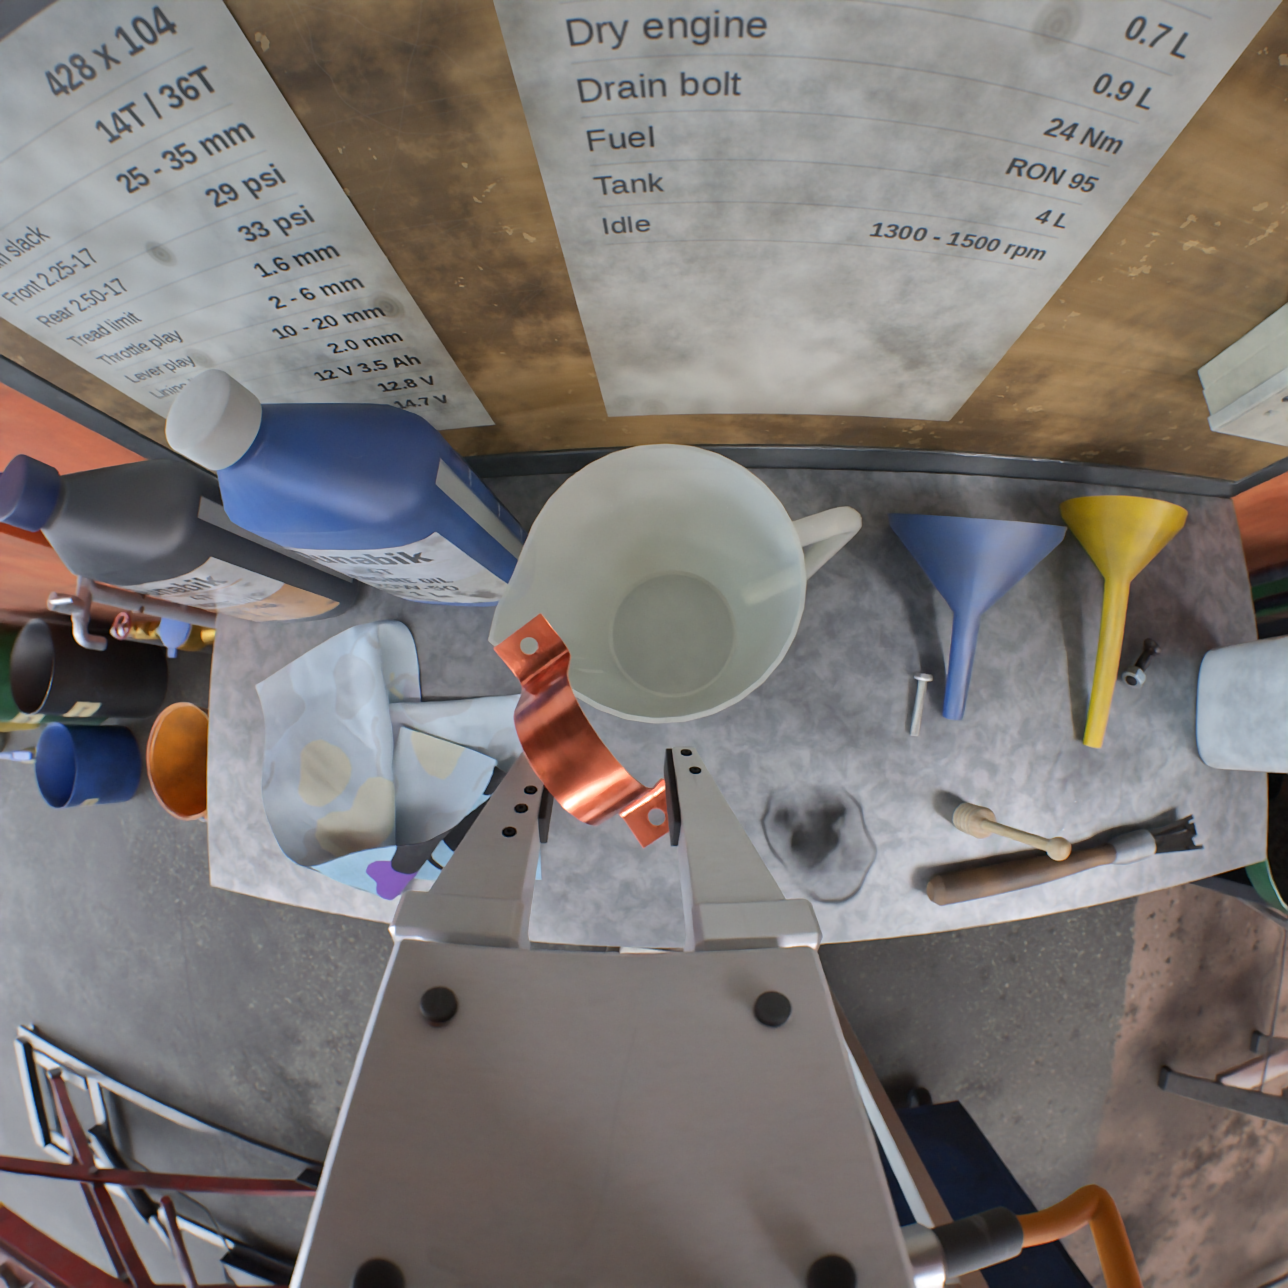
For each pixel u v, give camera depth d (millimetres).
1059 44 86
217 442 157
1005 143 122
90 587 537
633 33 101
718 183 154
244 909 1209
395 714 356
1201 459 303
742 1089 64
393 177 141
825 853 334
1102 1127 971
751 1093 64
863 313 216
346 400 275
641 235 178
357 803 336
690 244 182
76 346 179
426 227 166
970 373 252
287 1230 1017
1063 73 94
